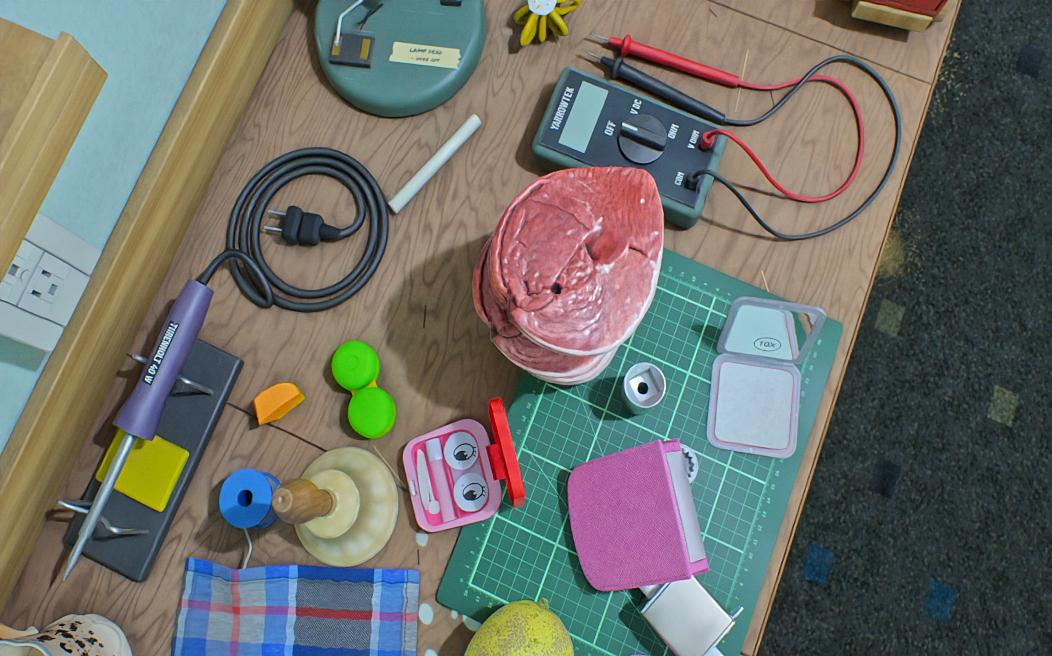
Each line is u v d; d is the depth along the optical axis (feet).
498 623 1.822
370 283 2.194
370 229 2.225
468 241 2.205
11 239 1.158
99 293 1.983
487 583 2.011
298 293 2.176
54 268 1.681
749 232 2.173
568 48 2.308
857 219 2.166
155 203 2.068
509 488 2.031
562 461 2.063
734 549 2.000
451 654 1.991
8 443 1.915
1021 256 5.123
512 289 1.635
